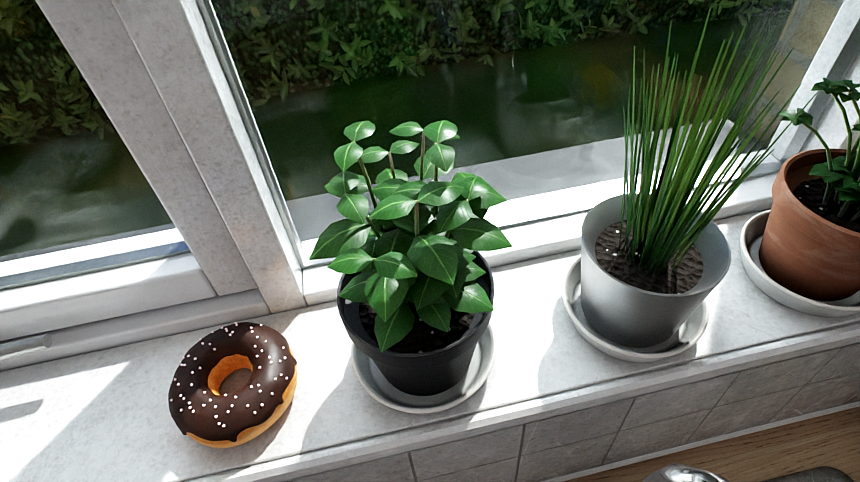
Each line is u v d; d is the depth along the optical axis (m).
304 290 0.479
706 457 0.548
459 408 0.402
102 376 0.447
